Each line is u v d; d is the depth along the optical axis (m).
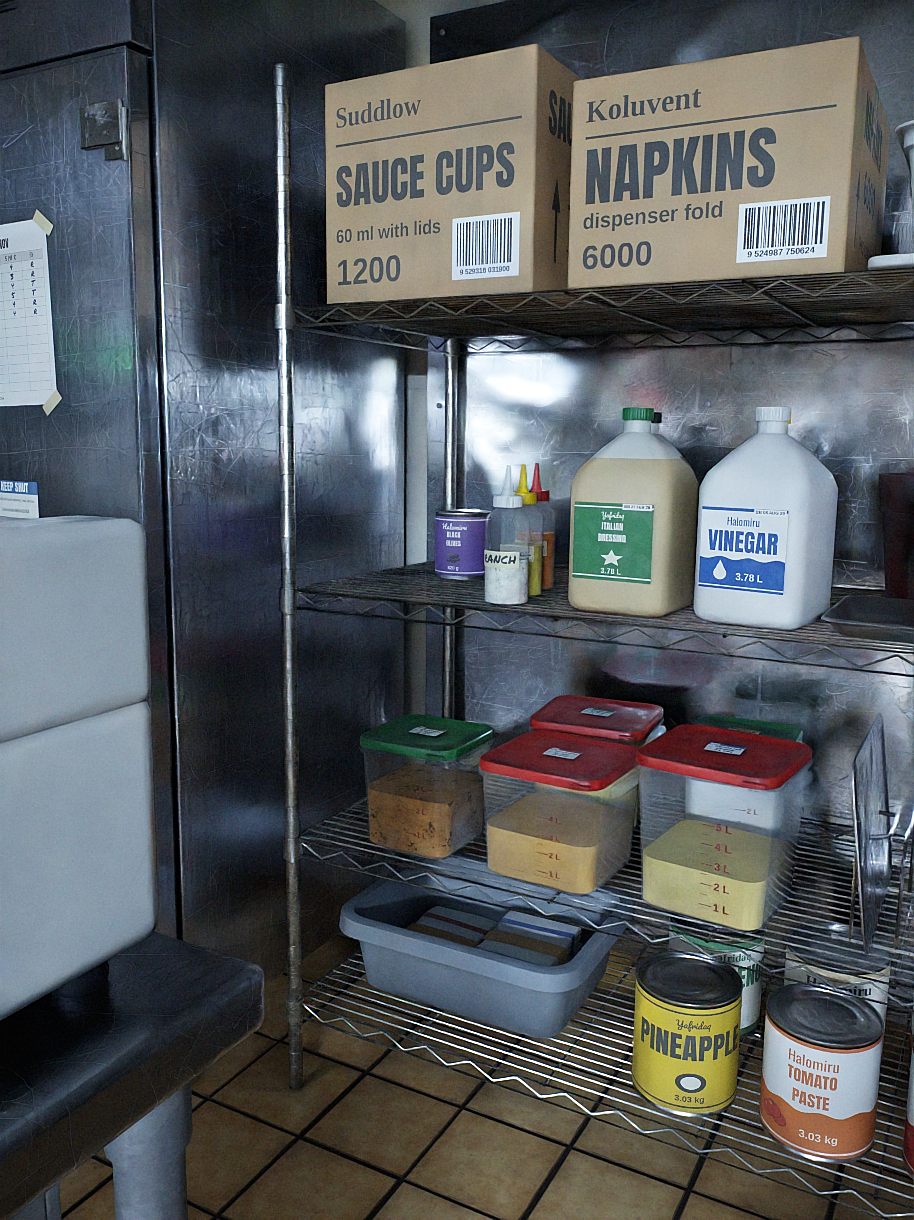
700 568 1.393
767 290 1.357
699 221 1.299
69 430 1.582
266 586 1.795
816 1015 1.439
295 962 1.762
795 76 1.224
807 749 1.481
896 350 1.702
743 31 1.753
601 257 1.364
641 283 1.345
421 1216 1.512
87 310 1.529
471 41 1.989
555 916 1.933
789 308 1.506
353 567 2.030
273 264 1.737
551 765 1.544
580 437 1.991
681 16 1.798
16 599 0.475
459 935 1.891
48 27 1.500
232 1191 1.558
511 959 1.632
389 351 2.077
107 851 0.538
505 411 2.058
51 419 1.598
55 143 1.515
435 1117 1.734
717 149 1.277
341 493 1.971
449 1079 1.837
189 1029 0.541
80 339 1.544
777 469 1.323
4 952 0.486
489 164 1.434
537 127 1.399
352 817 2.106
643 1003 1.508
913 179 1.195
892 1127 1.722
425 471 2.180
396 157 1.506
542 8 1.917
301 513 1.866
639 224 1.335
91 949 0.535
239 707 1.759
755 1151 1.660
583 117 1.350
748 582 1.352
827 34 1.689
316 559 1.918
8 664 0.474
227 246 1.634
